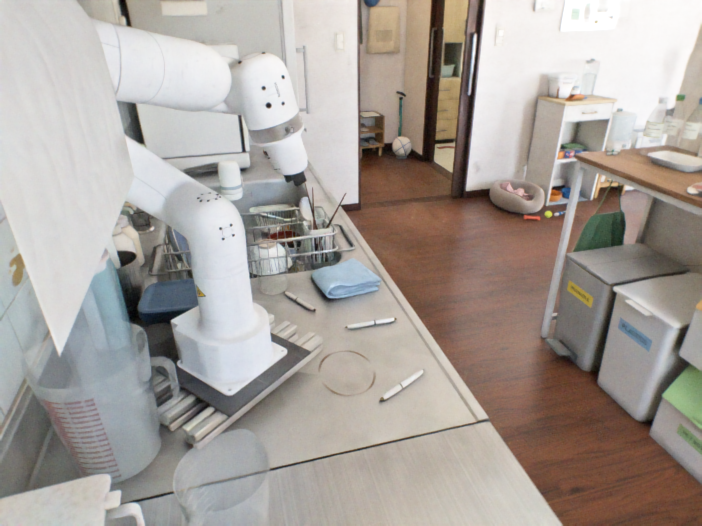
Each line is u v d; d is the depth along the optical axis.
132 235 1.131
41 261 0.175
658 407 1.807
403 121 5.336
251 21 2.061
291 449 0.680
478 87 3.606
